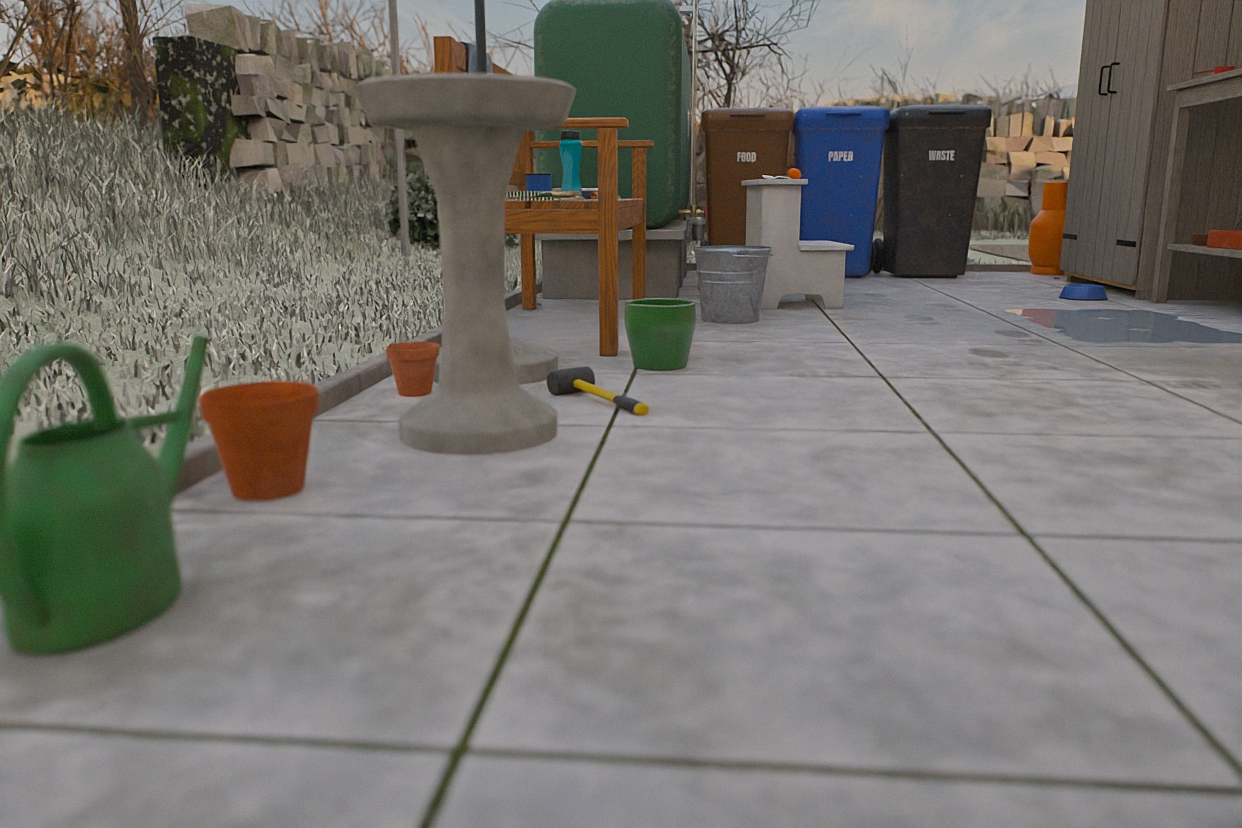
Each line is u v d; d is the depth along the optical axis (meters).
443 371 1.752
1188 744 0.788
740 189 5.049
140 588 1.000
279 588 1.112
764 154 4.987
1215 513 1.354
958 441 1.749
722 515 1.352
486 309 1.719
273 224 6.094
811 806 0.711
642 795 0.724
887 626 1.005
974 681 0.891
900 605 1.056
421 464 1.620
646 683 0.889
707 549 1.224
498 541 1.260
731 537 1.267
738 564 1.174
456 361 1.727
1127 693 0.867
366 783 0.740
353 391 2.189
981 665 0.921
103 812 0.706
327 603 1.070
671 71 3.849
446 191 1.668
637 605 1.058
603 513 1.369
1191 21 3.794
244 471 1.405
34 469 0.934
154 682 0.898
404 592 1.099
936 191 4.955
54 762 0.769
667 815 0.701
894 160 5.023
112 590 0.969
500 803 0.716
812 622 1.015
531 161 3.671
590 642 0.971
